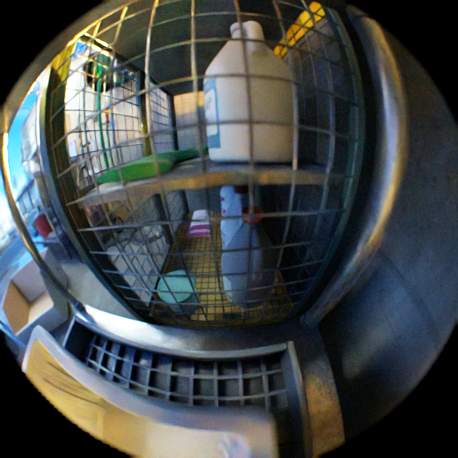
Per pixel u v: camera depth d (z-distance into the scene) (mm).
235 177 158
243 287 319
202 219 161
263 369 167
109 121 744
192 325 342
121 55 137
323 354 168
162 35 116
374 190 94
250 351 169
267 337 236
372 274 162
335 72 131
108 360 149
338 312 239
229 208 482
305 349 192
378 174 84
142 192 161
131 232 1173
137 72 256
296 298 490
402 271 94
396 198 73
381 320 109
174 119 683
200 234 701
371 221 102
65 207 136
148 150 444
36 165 731
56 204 124
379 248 152
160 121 895
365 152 108
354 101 88
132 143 957
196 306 382
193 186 162
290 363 140
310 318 218
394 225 119
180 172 168
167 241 637
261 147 165
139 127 381
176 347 221
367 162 115
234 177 158
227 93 136
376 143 127
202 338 244
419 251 66
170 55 219
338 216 180
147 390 113
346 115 171
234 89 130
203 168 135
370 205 103
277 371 158
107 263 240
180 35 135
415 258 72
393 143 55
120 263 823
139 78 276
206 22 99
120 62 164
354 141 118
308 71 208
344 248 188
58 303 344
